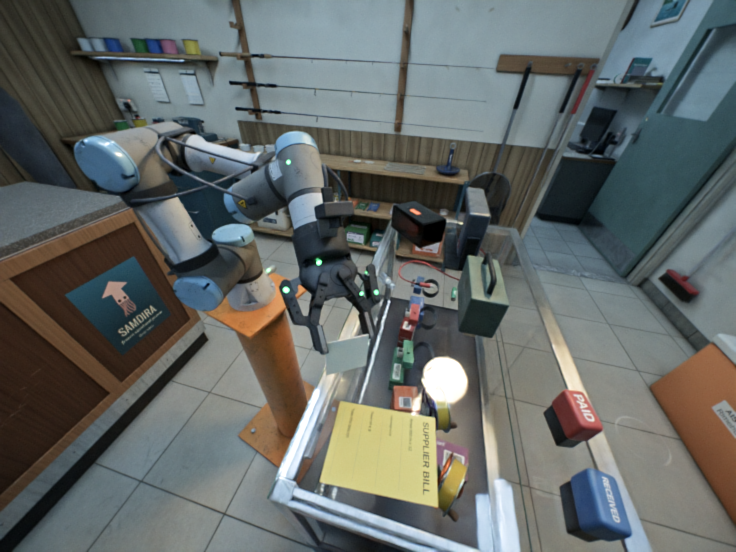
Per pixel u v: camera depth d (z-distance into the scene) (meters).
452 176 1.863
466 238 0.626
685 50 2.079
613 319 1.914
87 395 1.017
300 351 1.585
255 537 0.945
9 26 1.742
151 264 1.171
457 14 1.530
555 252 2.644
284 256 2.385
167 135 0.419
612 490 0.269
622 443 1.247
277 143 0.357
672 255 2.004
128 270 1.080
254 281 0.665
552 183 3.001
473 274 0.521
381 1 1.575
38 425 0.888
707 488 1.115
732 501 1.041
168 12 1.876
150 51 1.934
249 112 2.052
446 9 1.528
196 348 1.539
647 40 2.695
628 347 1.713
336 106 1.982
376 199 2.359
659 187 2.106
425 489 0.321
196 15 1.846
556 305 2.010
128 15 1.949
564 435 0.351
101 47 2.019
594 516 0.258
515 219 2.102
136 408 1.241
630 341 1.754
